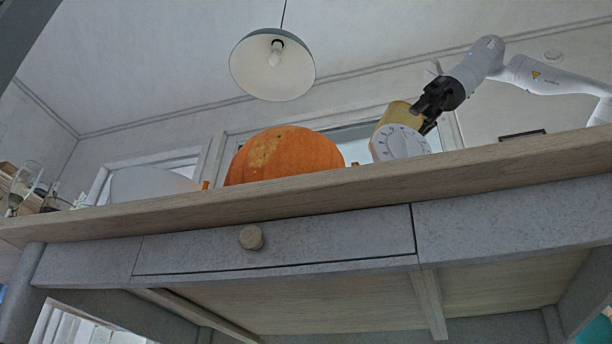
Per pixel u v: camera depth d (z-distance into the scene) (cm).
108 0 223.0
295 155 62.7
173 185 65.8
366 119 239.0
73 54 256.4
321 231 50.4
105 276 57.5
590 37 213.9
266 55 150.2
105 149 304.7
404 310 64.6
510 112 199.3
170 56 256.4
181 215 54.7
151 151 279.1
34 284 61.7
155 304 95.5
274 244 51.5
